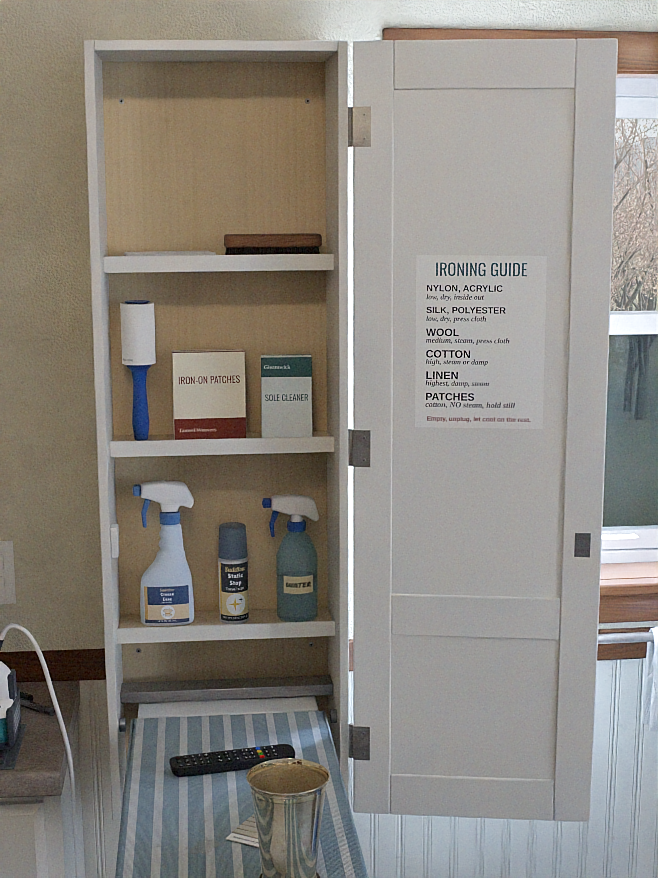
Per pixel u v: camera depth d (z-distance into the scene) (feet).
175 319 7.501
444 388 6.938
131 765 6.791
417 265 6.832
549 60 6.561
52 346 7.482
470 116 6.667
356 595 7.182
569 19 7.443
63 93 7.232
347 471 7.122
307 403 7.416
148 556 7.741
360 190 6.775
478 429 6.961
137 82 7.237
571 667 7.136
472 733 7.281
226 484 7.709
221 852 5.903
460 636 7.167
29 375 7.499
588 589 7.046
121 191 7.338
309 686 7.675
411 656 7.233
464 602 7.128
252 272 7.497
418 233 6.803
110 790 8.015
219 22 7.248
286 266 7.119
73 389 7.540
